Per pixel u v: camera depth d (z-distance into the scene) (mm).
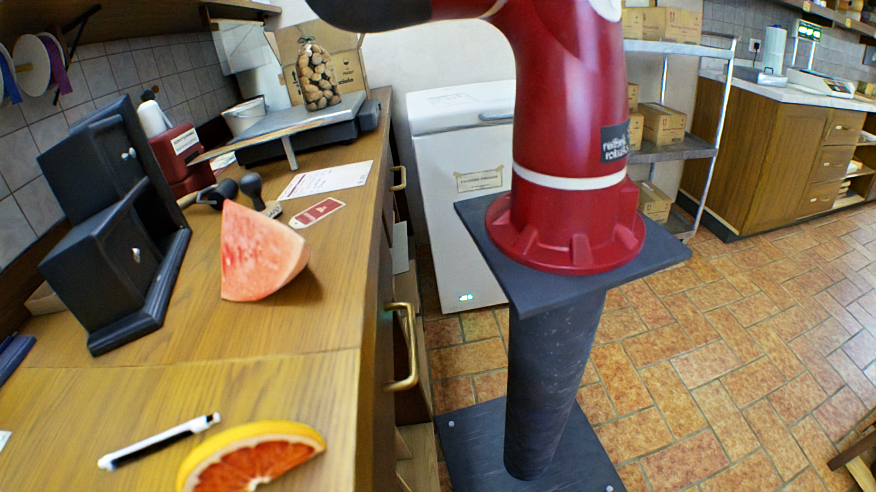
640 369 1088
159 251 352
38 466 138
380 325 380
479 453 941
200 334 266
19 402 189
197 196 492
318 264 333
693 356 1068
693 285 1360
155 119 474
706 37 1331
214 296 311
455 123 976
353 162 577
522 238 369
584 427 947
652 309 1301
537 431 626
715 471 715
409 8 235
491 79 1452
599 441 897
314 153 671
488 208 452
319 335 253
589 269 329
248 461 141
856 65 1335
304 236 385
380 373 330
